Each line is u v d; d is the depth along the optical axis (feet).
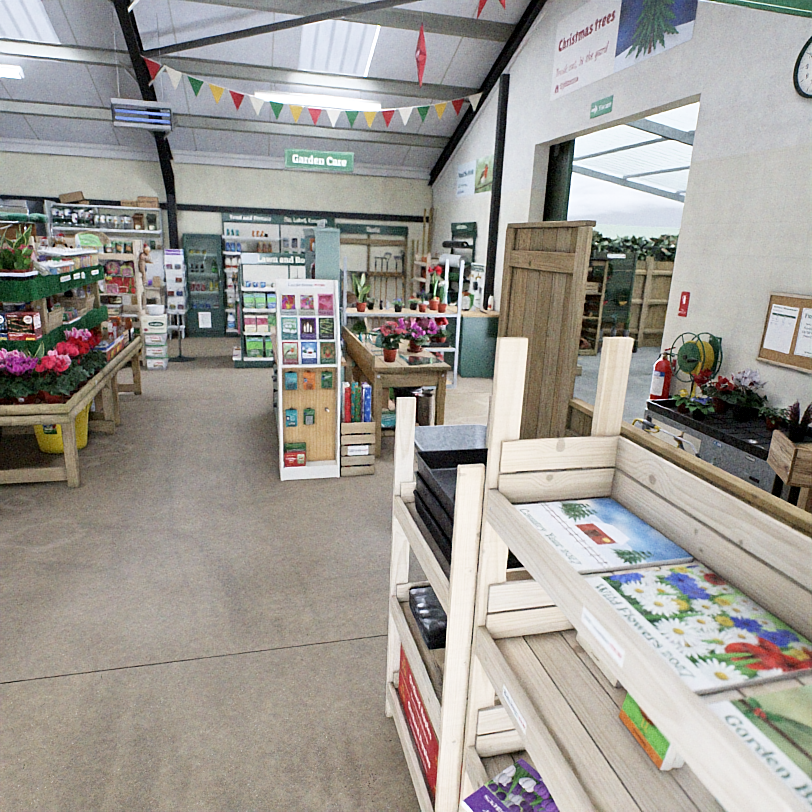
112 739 7.255
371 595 10.400
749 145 13.818
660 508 4.099
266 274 28.020
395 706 7.211
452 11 24.111
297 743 7.305
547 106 22.985
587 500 4.543
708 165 15.064
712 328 15.102
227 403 21.780
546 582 3.588
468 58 26.998
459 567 4.894
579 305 6.809
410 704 6.974
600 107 19.532
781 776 2.203
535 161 24.268
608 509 4.401
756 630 3.054
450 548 5.486
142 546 11.705
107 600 9.961
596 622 3.063
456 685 5.224
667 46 16.360
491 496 4.389
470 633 5.106
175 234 33.923
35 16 23.589
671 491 3.985
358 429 15.296
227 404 21.653
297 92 28.799
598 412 4.503
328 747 7.265
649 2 17.026
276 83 27.986
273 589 10.460
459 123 31.363
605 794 3.489
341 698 8.047
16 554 11.240
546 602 4.822
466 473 4.669
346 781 6.821
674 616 3.143
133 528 12.396
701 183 15.315
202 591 10.318
